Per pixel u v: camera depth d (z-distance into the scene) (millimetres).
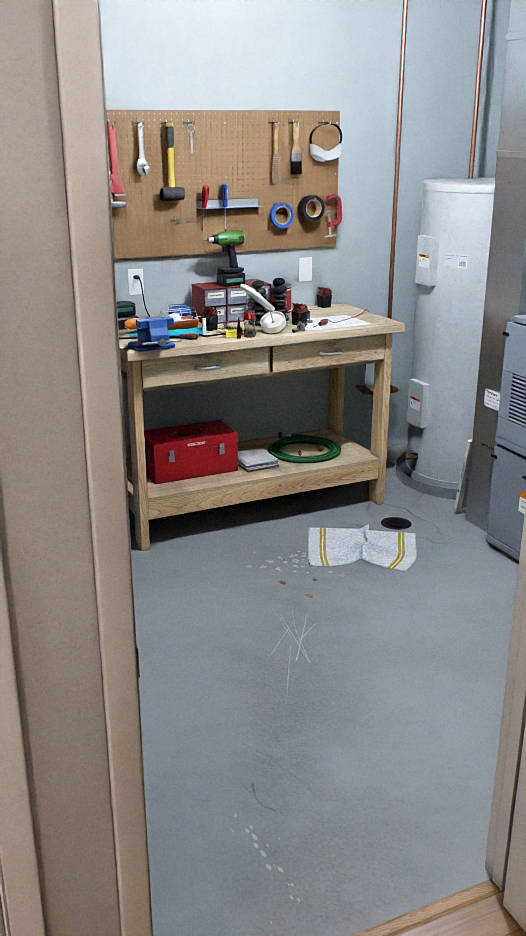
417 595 3597
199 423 4260
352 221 4451
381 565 3831
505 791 2138
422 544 4029
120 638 1465
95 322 1277
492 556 3919
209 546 4011
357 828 2415
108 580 1419
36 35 1138
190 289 4211
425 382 4467
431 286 4301
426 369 4442
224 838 2381
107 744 1529
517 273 3697
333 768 2638
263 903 2184
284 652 3213
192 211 4069
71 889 1605
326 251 4444
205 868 2286
